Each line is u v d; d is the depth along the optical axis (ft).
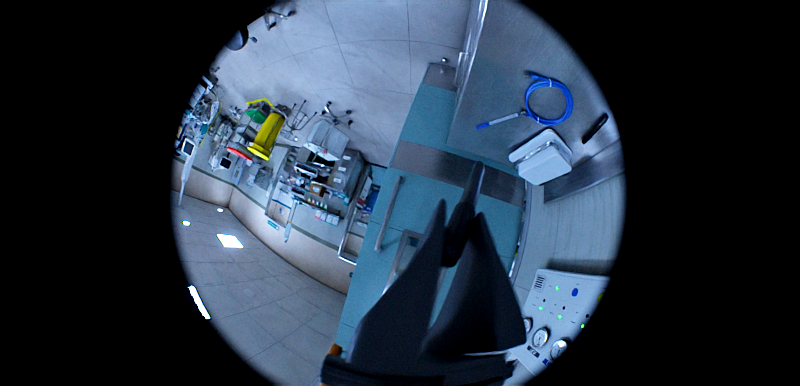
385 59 3.286
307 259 10.284
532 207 1.910
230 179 11.938
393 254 2.140
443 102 2.691
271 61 3.130
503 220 2.123
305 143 7.441
